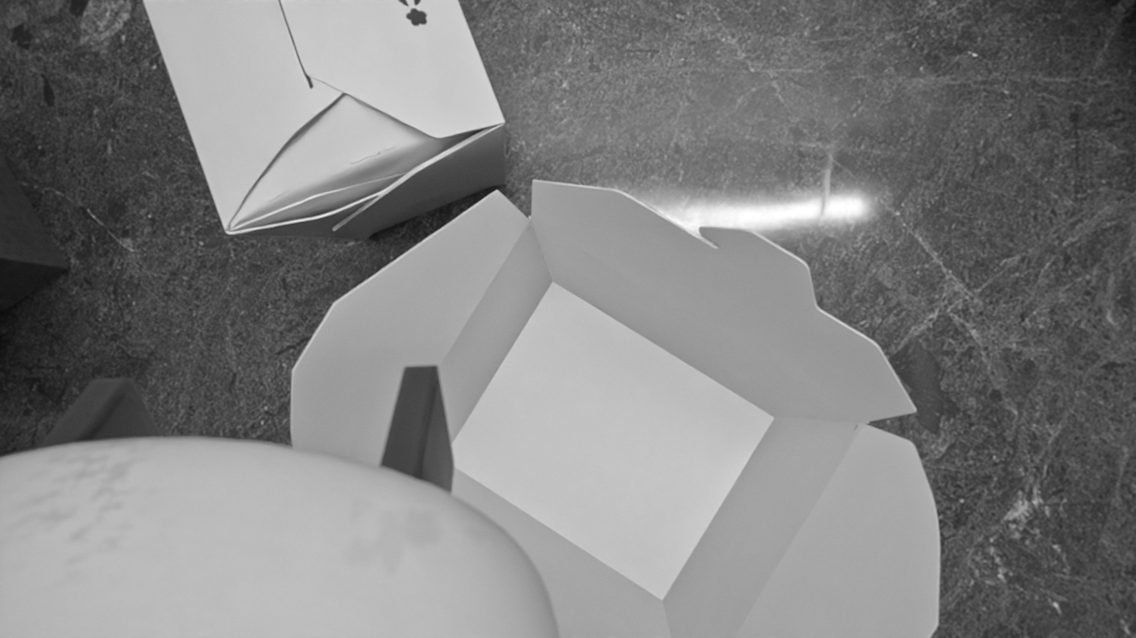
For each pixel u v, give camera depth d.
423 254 0.196
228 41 0.193
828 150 0.296
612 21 0.304
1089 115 0.291
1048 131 0.291
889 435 0.213
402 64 0.191
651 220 0.185
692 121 0.300
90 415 0.084
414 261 0.194
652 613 0.274
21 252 0.284
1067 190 0.289
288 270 0.306
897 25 0.297
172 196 0.311
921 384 0.289
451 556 0.058
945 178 0.292
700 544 0.287
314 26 0.189
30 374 0.310
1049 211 0.289
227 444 0.061
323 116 0.191
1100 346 0.286
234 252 0.308
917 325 0.290
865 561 0.194
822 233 0.294
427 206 0.290
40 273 0.300
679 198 0.298
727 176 0.298
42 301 0.312
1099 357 0.285
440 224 0.303
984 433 0.286
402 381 0.088
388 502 0.060
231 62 0.193
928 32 0.296
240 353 0.305
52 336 0.310
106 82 0.315
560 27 0.305
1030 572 0.283
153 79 0.314
